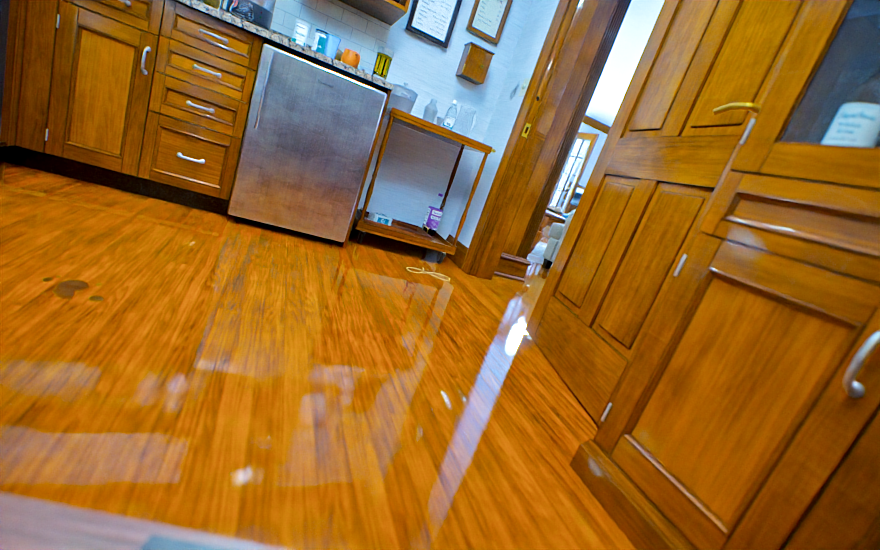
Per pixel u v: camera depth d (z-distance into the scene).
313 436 0.874
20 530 0.402
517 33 2.850
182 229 1.774
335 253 2.206
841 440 0.639
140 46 1.776
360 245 2.551
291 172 2.096
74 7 1.669
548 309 1.860
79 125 1.807
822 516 0.640
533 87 2.524
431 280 2.341
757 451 0.740
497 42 2.787
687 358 0.889
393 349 1.377
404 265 2.453
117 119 1.842
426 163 2.958
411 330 1.577
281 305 1.406
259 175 2.054
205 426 0.802
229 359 1.027
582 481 1.040
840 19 0.764
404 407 1.085
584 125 8.191
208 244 1.711
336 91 2.035
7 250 1.155
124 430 0.732
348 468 0.823
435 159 2.970
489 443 1.061
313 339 1.261
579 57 2.740
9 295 0.975
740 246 0.833
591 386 1.422
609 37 2.766
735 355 0.806
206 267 1.492
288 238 2.176
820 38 0.783
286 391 0.984
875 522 0.588
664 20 1.628
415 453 0.931
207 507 0.650
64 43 1.696
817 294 0.704
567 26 2.420
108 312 1.042
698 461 0.825
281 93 1.963
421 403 1.129
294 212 2.167
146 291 1.198
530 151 2.618
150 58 1.800
